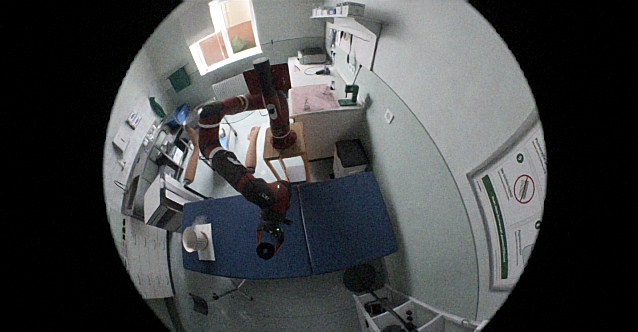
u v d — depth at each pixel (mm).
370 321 562
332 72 1592
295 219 889
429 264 575
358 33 793
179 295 713
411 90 578
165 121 1237
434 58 346
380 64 748
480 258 243
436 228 555
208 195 1605
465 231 362
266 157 923
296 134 1012
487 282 153
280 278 697
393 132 860
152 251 672
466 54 189
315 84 1400
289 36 1650
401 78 616
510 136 141
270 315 938
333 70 1632
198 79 1658
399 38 470
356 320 940
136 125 703
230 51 1593
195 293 853
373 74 879
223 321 740
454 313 238
